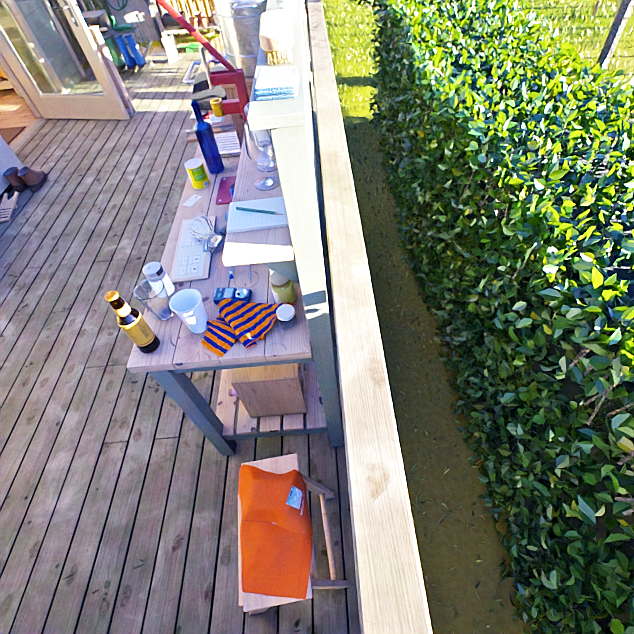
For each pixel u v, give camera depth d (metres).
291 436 1.809
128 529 1.608
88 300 2.480
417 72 1.863
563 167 1.149
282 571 1.073
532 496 1.246
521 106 1.388
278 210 0.872
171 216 3.000
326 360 1.165
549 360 1.171
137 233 2.894
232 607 1.416
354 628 1.353
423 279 2.251
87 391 2.048
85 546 1.580
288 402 1.555
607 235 0.979
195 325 1.117
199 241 1.414
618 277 0.993
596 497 0.923
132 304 2.430
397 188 2.728
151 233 2.880
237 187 0.959
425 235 2.063
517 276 1.117
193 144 3.731
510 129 1.294
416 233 2.270
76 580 1.506
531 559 1.332
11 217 3.155
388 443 0.666
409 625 0.511
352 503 0.610
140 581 1.488
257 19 1.383
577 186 1.056
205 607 1.422
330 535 1.447
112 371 2.118
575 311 0.858
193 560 1.520
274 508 1.145
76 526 1.635
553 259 0.902
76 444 1.863
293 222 0.753
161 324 1.187
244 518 1.152
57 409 1.993
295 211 0.733
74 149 3.848
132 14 5.410
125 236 2.881
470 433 1.685
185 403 1.336
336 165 1.251
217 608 1.417
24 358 2.220
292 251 0.810
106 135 3.997
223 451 1.728
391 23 2.438
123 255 2.742
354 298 0.882
